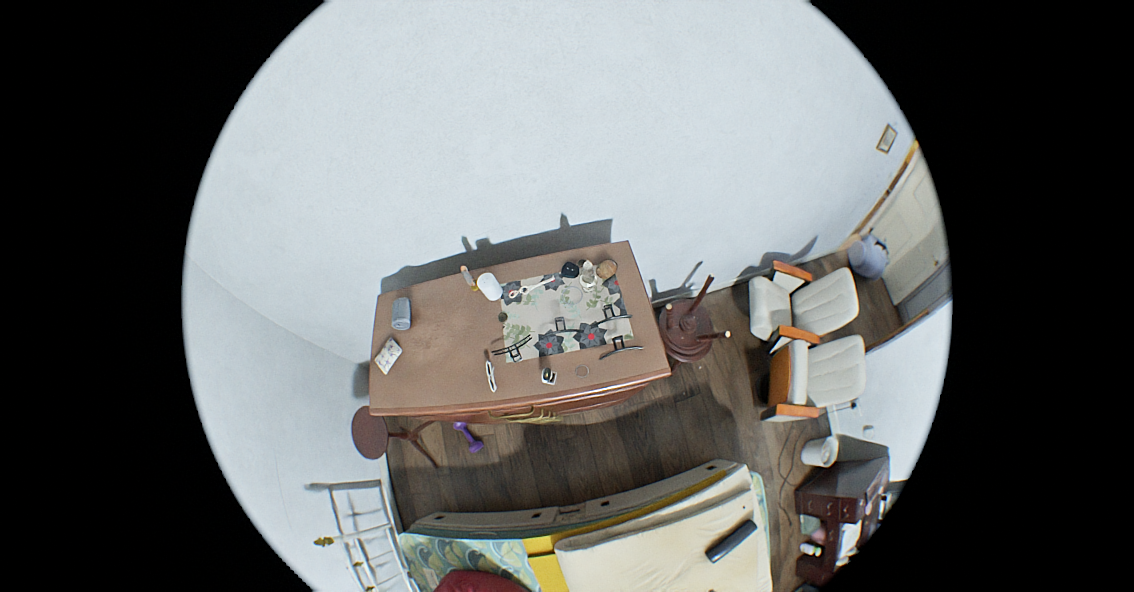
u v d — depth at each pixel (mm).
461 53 355
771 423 1383
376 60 286
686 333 1403
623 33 373
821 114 522
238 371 506
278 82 161
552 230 945
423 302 768
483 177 674
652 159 738
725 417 1465
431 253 879
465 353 687
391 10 195
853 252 1731
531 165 681
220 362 390
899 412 548
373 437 1020
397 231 739
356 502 976
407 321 698
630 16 331
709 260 1431
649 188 852
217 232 296
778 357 1303
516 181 718
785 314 1382
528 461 1473
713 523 704
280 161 337
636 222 1005
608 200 870
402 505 1317
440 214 743
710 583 548
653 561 664
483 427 1583
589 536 793
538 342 684
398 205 657
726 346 1671
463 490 1392
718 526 693
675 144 693
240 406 453
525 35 355
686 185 864
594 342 672
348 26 172
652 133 649
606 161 721
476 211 777
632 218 979
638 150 700
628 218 975
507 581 701
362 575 589
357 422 1054
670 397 1573
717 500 784
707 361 1644
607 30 365
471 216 789
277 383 772
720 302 1816
